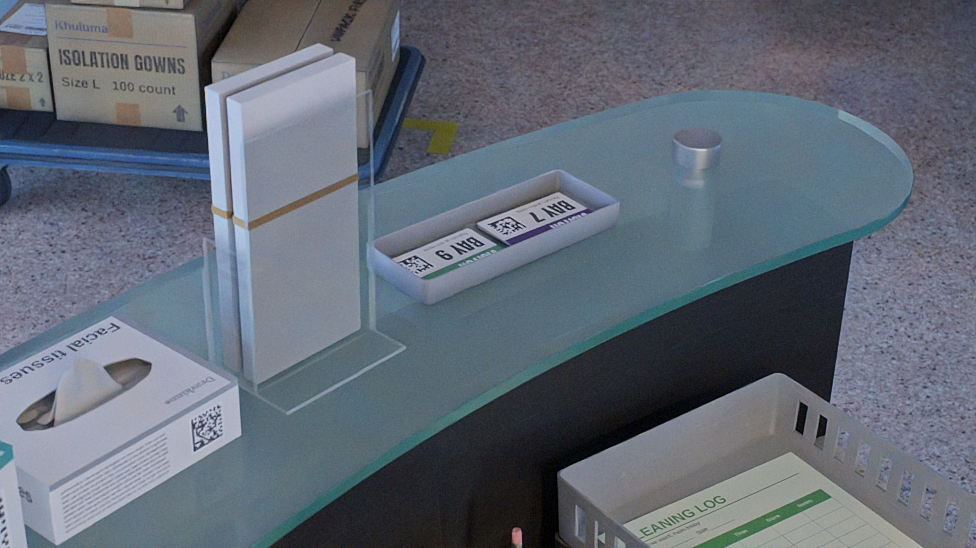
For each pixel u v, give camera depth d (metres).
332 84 1.137
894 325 3.276
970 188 3.754
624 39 4.405
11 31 3.507
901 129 3.994
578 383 1.447
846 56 4.342
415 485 1.357
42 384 1.112
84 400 1.100
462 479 1.397
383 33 3.509
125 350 1.147
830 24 4.516
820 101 4.114
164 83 3.412
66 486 1.034
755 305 1.542
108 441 1.061
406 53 3.802
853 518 1.462
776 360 1.593
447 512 1.401
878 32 4.477
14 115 3.502
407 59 3.775
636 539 1.340
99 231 3.519
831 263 1.570
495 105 4.060
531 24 4.476
